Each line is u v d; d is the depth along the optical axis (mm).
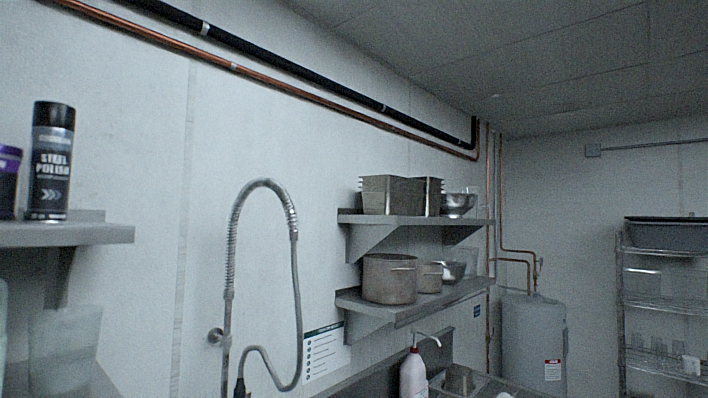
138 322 870
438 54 1623
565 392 2487
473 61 1685
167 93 936
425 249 2013
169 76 941
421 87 2021
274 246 1194
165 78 933
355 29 1427
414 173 1937
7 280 693
